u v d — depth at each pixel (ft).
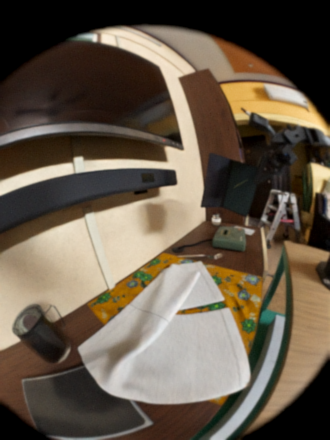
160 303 0.989
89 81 0.445
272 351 0.785
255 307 0.745
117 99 0.684
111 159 1.144
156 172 1.170
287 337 0.360
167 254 1.850
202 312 0.877
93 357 0.617
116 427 0.169
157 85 0.912
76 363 0.580
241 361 0.423
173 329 0.793
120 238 1.400
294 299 0.525
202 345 0.626
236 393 0.636
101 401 0.331
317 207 2.185
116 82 0.594
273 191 4.103
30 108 0.288
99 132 0.701
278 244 4.326
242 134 7.582
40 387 0.291
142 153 1.404
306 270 0.664
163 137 1.171
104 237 1.258
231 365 0.428
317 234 2.280
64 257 0.994
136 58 0.523
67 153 0.831
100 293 1.292
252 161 6.583
